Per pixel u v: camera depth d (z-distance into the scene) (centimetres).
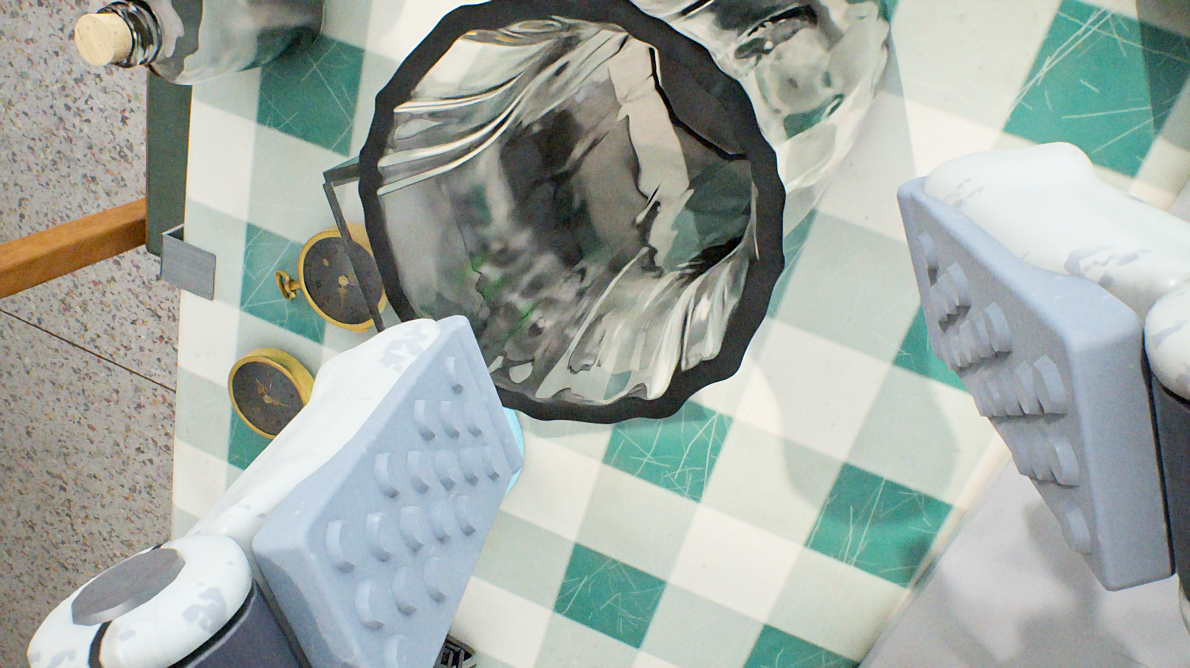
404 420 6.8
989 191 6.3
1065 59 29.1
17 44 136.7
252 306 43.4
